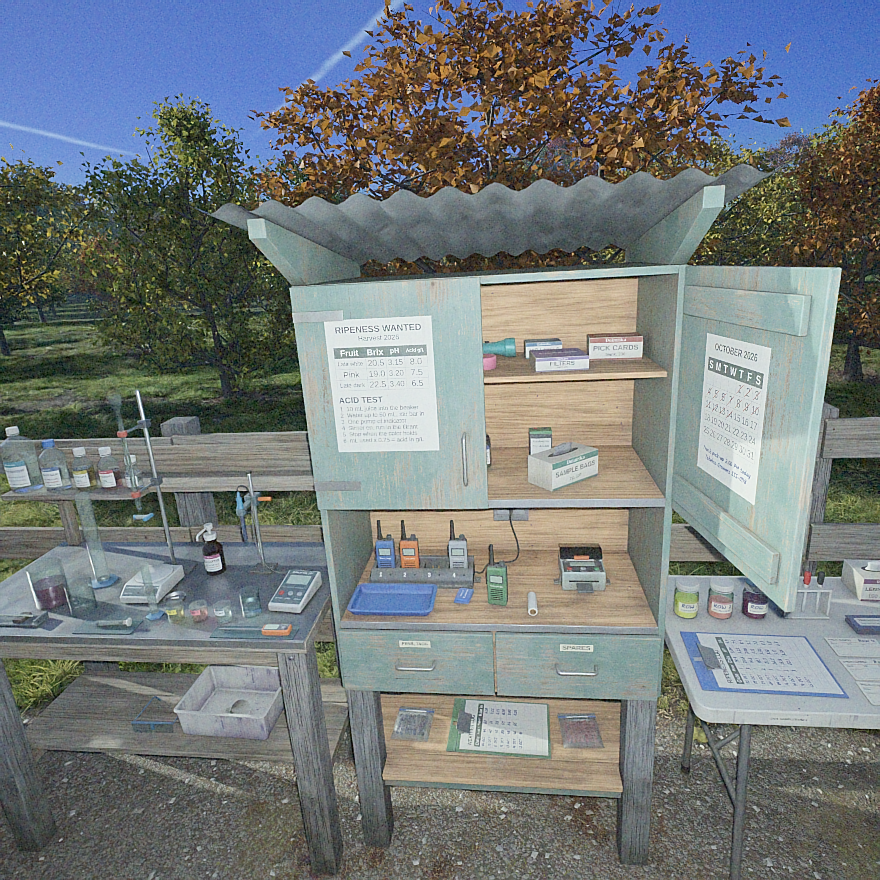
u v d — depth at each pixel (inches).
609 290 65.54
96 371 452.13
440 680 63.27
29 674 106.79
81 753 90.08
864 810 73.92
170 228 290.50
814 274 33.17
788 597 37.88
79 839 76.36
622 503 55.49
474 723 75.75
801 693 54.48
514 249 65.48
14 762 71.34
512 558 74.18
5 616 66.06
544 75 179.86
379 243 61.59
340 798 79.97
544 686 61.97
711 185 42.74
